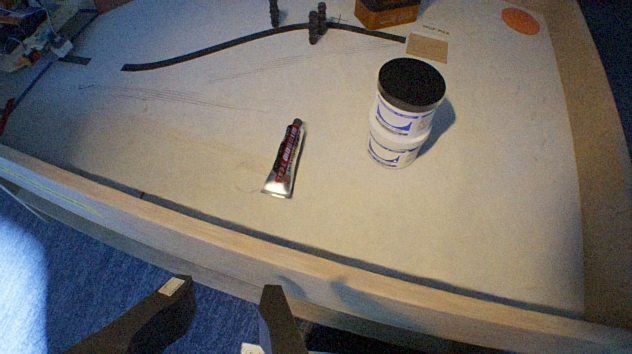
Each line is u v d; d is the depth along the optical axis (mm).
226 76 533
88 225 764
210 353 790
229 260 327
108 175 440
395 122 373
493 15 645
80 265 890
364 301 306
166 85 525
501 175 445
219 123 485
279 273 308
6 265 871
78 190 320
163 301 161
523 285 367
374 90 519
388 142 398
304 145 466
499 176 444
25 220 954
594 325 251
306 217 413
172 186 433
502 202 424
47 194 403
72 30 624
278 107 500
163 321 158
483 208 420
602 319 308
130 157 455
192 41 581
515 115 501
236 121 486
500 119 496
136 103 507
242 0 647
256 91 516
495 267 380
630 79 1357
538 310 351
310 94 513
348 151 461
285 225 408
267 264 295
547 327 254
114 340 133
